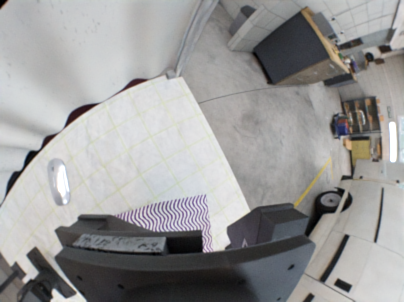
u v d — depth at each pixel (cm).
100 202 22.8
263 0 50.9
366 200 129.7
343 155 300.0
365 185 150.8
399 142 166.8
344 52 114.3
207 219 34.4
